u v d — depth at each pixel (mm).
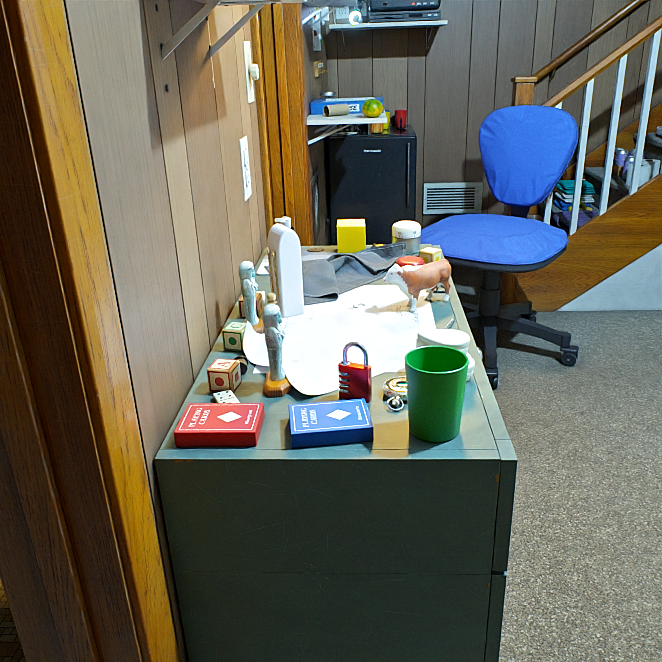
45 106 472
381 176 3488
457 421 720
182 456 714
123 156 640
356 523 734
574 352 2708
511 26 3647
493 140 2816
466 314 2855
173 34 809
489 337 2670
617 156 3646
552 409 2427
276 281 1061
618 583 1637
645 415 2367
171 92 798
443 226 2646
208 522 743
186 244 856
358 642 807
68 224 507
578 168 3025
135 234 670
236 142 1183
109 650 677
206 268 958
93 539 618
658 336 2996
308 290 1173
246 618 800
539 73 3648
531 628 1519
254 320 1016
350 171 3485
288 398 826
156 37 743
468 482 704
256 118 1396
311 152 2702
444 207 4048
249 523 741
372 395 826
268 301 1053
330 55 3750
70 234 510
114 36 621
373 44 3717
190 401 827
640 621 1528
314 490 718
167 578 763
